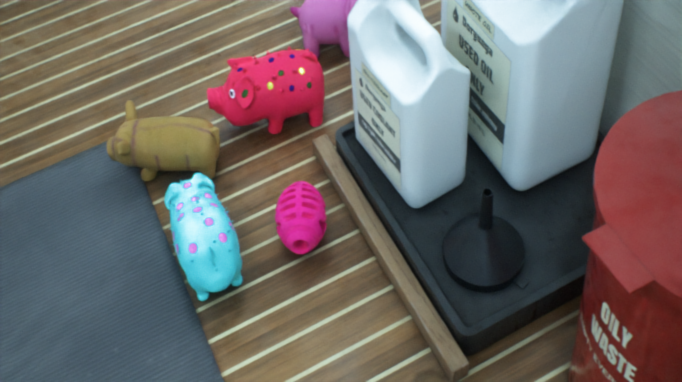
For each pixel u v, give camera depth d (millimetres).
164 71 1591
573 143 1238
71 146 1489
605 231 795
